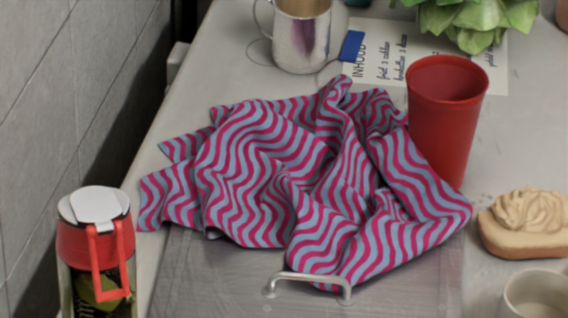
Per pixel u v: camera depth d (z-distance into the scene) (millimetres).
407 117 1941
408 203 1771
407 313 1659
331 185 1780
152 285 1695
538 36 2094
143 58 2224
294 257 1691
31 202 1832
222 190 1768
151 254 1734
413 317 1654
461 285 1695
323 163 1852
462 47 2024
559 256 1741
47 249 1924
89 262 1401
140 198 1808
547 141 1914
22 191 1793
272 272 1703
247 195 1804
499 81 2007
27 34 1721
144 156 1869
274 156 1844
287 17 1962
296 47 1983
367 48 2057
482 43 2017
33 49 1749
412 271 1711
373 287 1689
